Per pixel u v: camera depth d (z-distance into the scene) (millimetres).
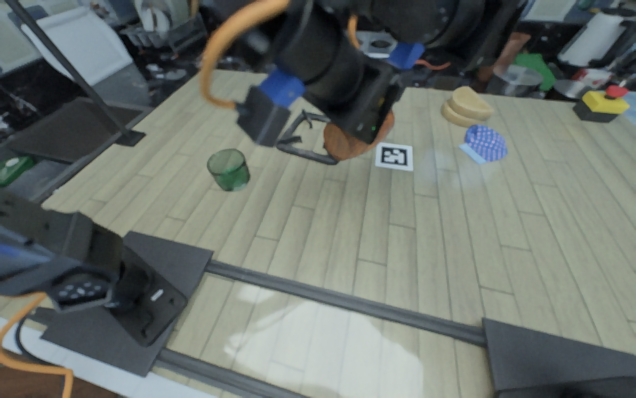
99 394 876
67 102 1011
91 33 1101
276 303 363
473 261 396
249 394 281
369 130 293
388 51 1013
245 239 434
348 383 300
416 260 400
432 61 1166
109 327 325
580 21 1046
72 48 1041
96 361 325
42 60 963
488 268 388
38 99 975
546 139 587
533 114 655
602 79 929
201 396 298
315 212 468
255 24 129
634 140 576
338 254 411
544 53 1157
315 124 654
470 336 312
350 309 348
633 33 959
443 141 593
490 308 350
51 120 938
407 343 325
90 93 513
